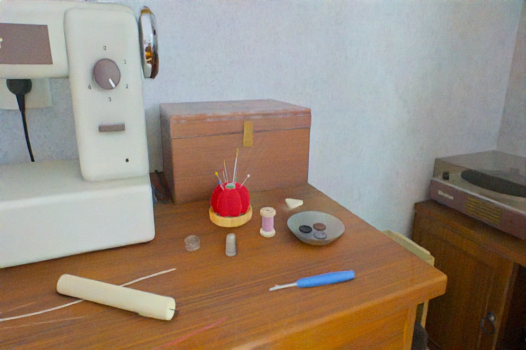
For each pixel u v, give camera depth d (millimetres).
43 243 392
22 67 387
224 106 660
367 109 995
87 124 417
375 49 957
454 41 1076
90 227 409
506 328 903
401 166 1107
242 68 812
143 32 433
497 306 894
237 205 496
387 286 369
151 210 437
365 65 956
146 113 747
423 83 1062
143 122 451
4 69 381
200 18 747
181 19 731
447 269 1037
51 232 392
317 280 365
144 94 736
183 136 559
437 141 1151
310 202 598
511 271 864
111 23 403
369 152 1036
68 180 440
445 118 1141
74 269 396
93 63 404
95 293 329
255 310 332
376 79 983
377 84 989
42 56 390
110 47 408
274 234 484
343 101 953
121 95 425
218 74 792
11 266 401
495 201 932
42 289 360
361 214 1083
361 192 1061
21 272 389
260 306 338
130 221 427
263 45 820
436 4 1010
